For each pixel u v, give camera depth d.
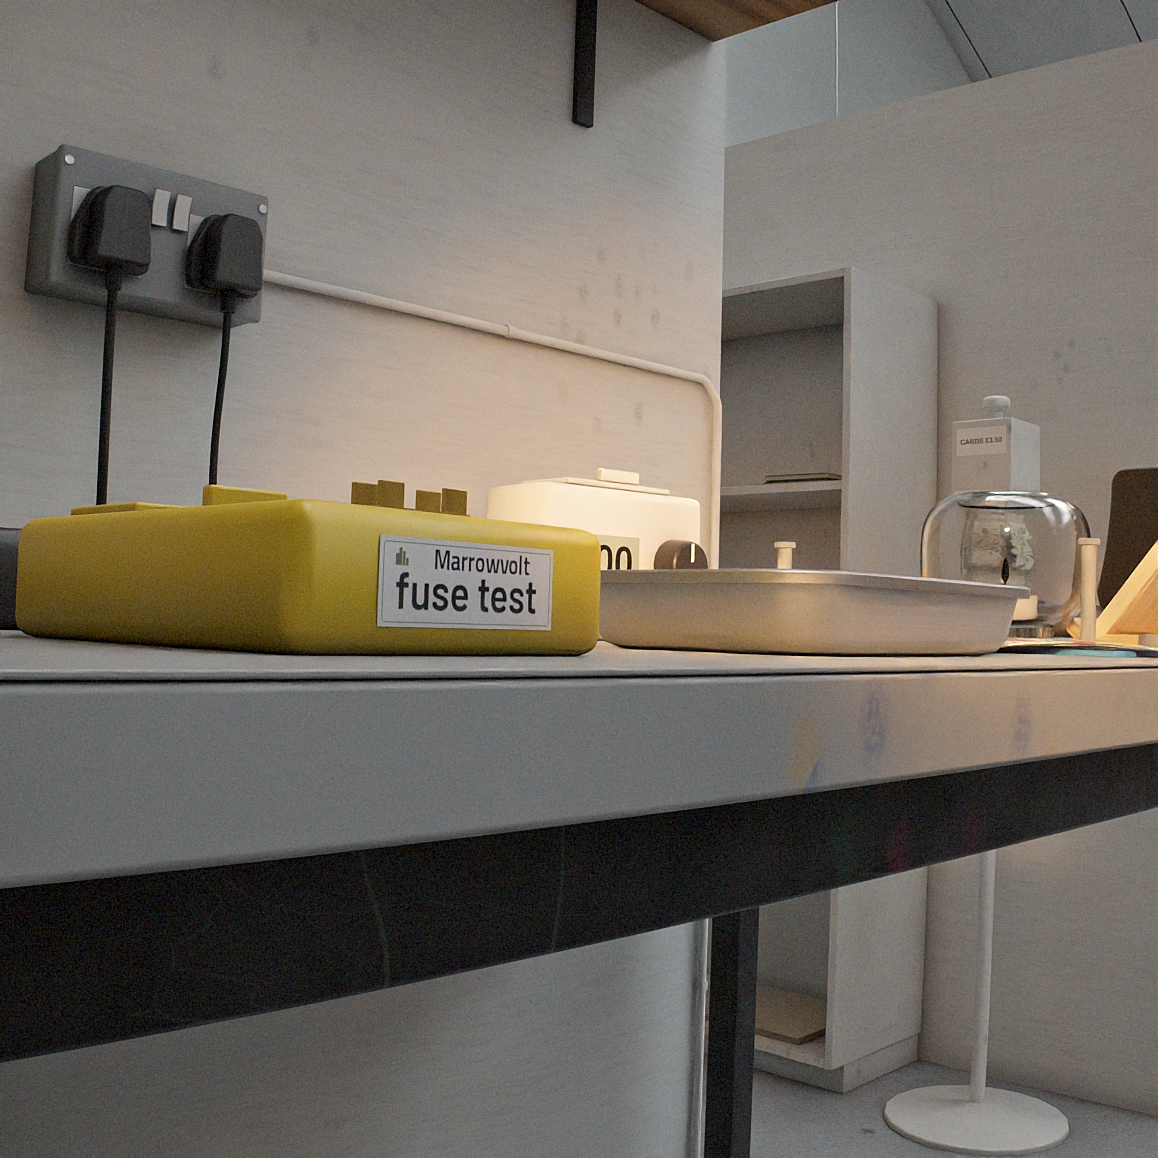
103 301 0.789
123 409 0.815
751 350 3.107
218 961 0.231
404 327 0.980
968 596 0.432
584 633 0.303
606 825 0.305
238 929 0.234
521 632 0.287
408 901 0.263
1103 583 0.874
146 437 0.827
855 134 2.944
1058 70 2.604
